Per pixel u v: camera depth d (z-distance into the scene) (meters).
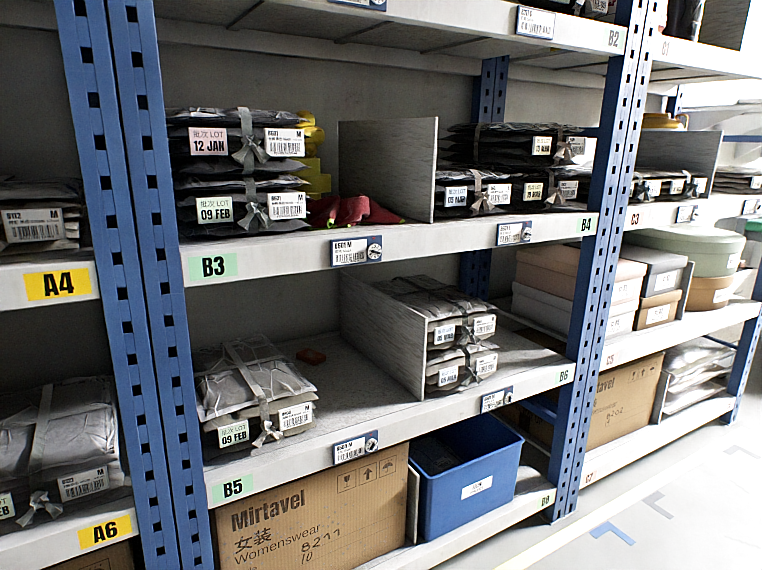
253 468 0.837
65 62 0.556
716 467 1.673
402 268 1.528
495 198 1.012
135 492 0.736
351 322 1.316
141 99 0.636
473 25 0.826
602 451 1.539
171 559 0.799
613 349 1.344
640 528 1.402
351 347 1.320
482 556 1.297
